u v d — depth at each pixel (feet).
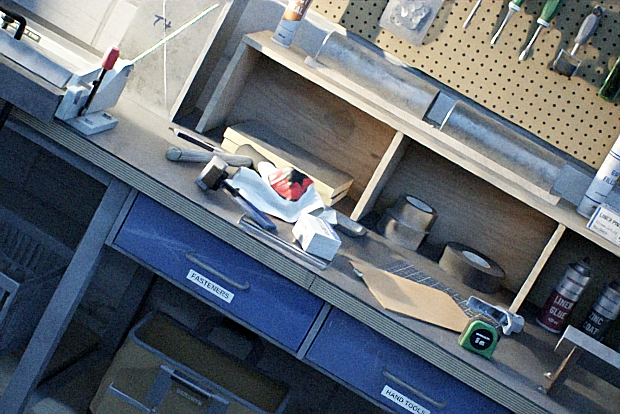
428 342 11.317
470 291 12.940
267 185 12.251
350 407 14.170
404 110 13.083
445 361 11.309
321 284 11.437
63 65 11.672
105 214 11.881
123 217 11.816
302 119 13.750
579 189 13.402
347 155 13.705
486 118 13.025
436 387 11.446
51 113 11.506
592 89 13.194
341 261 11.981
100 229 11.909
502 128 12.995
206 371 13.193
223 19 12.925
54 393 12.987
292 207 12.399
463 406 11.421
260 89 13.797
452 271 13.066
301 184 12.372
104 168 11.690
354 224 12.876
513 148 12.910
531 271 13.485
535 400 11.242
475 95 13.428
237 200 11.739
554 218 12.706
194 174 12.167
